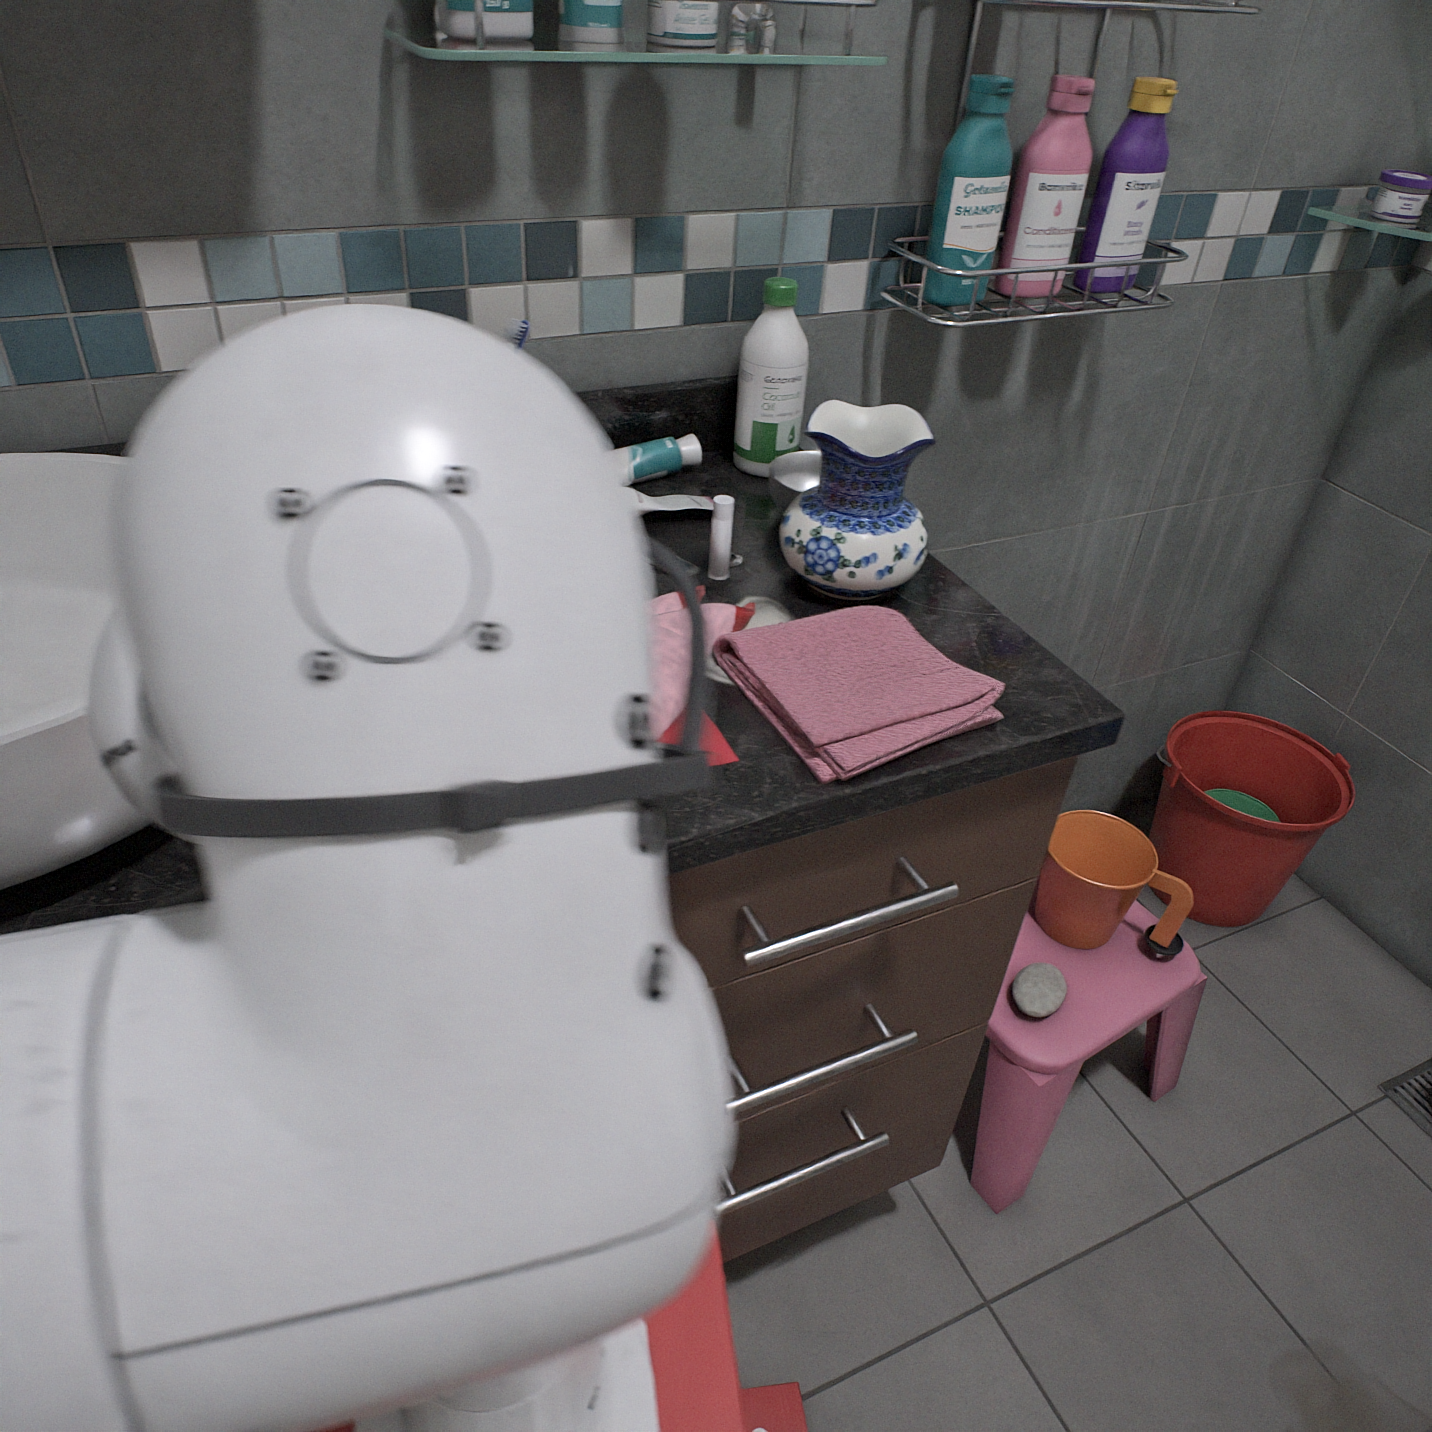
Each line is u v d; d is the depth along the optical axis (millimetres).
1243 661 1788
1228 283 1289
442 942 136
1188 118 1131
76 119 739
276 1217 134
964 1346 1166
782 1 771
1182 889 1230
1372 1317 1216
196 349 853
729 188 964
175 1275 131
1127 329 1262
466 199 876
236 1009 141
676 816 658
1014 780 795
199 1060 139
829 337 1096
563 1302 148
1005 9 979
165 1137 134
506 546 140
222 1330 133
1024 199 1020
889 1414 1109
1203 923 1687
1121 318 1249
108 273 799
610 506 155
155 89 749
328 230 847
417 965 136
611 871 148
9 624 722
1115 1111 1410
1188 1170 1348
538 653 141
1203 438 1429
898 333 1129
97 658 258
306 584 133
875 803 705
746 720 739
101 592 738
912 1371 1143
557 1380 375
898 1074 987
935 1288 1214
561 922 143
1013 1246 1258
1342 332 1428
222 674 135
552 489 146
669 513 978
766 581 891
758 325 980
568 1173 145
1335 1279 1248
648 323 1004
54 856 541
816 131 968
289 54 770
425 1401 368
